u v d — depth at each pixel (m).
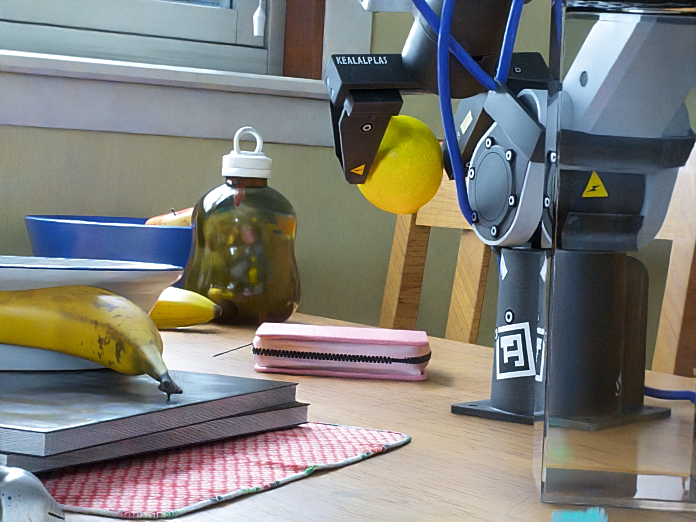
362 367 1.010
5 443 0.591
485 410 0.861
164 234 1.400
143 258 1.404
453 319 1.513
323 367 1.012
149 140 1.644
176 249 1.409
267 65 1.788
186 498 0.595
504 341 0.861
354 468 0.689
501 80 0.837
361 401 0.903
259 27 1.700
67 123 1.584
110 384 0.740
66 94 1.581
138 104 1.624
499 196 0.846
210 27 1.751
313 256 1.763
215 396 0.718
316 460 0.695
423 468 0.698
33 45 1.634
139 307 0.803
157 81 1.617
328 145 1.756
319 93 1.721
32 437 0.587
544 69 1.056
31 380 0.737
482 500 0.632
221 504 0.598
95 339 0.735
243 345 1.173
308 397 0.908
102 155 1.616
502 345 0.863
